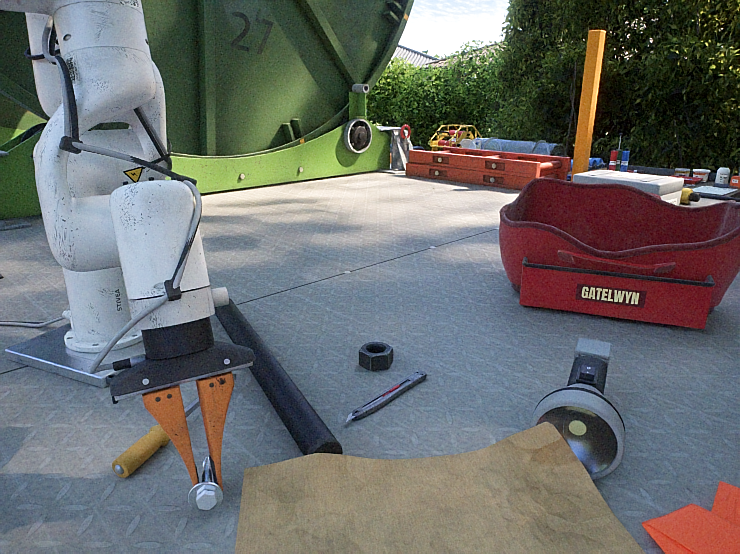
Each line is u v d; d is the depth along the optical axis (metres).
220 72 2.162
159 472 0.577
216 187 2.155
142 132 0.784
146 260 0.480
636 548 0.477
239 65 2.211
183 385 0.749
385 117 11.142
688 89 5.219
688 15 5.438
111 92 0.522
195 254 0.504
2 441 0.628
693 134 5.283
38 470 0.580
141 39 0.547
